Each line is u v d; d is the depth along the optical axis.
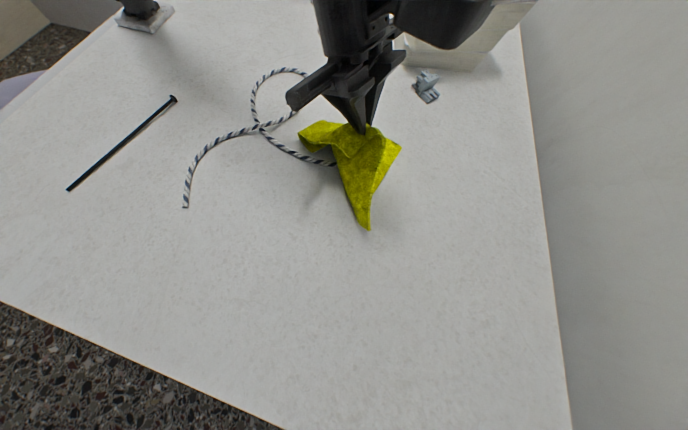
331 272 0.270
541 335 0.248
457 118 0.376
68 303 0.251
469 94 0.400
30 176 0.315
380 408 0.219
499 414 0.219
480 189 0.321
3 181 0.311
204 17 0.479
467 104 0.390
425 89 0.382
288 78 0.407
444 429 0.214
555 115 0.386
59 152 0.332
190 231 0.288
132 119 0.361
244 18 0.480
